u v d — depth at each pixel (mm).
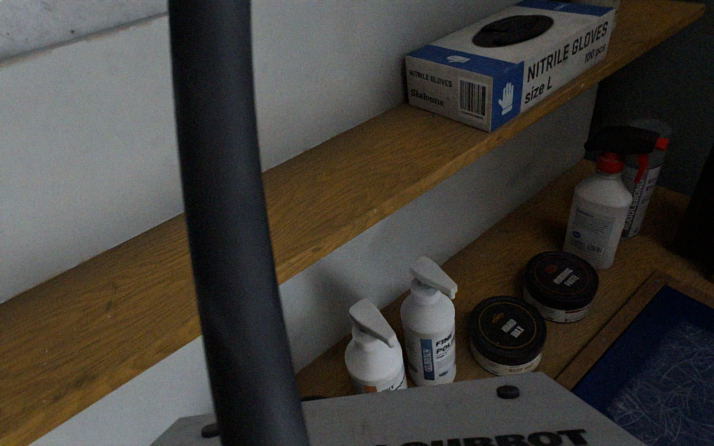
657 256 717
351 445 101
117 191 370
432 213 680
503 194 797
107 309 329
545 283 637
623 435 91
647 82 809
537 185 869
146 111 358
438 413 114
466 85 443
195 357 503
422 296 488
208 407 552
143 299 332
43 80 307
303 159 461
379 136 477
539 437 94
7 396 280
